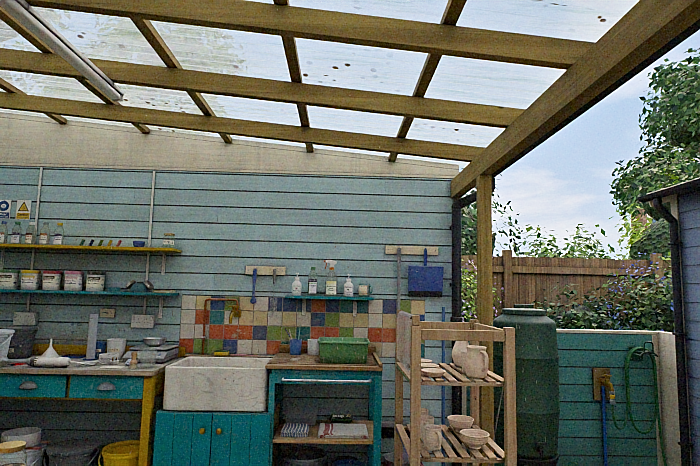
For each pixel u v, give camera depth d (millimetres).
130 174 3567
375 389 2900
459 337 2151
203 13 1735
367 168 3636
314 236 3557
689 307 3240
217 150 3617
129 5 1730
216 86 2388
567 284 6002
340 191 3600
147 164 3590
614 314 5508
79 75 2374
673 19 1221
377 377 2908
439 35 1752
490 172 2816
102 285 3359
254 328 3471
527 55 1754
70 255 3489
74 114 3023
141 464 2802
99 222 3522
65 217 3518
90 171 3561
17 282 3365
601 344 3531
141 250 3366
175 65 2377
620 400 3491
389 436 3351
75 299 3456
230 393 2873
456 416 2588
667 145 10130
